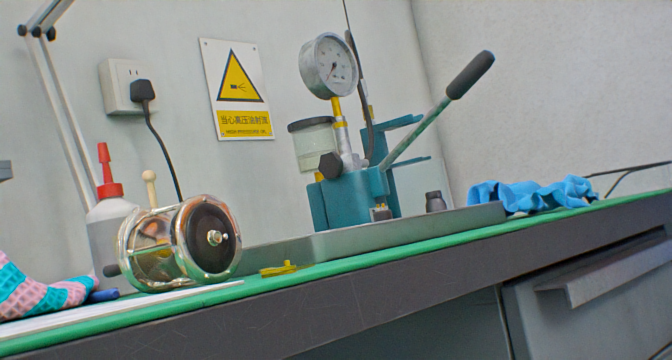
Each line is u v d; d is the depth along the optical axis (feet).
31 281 2.022
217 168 4.383
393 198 4.151
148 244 1.871
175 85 4.265
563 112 5.628
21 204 3.432
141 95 3.821
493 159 6.038
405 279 1.534
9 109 3.479
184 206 1.760
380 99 5.798
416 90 6.223
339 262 1.668
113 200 2.596
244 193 4.507
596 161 5.493
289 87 5.012
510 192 2.802
